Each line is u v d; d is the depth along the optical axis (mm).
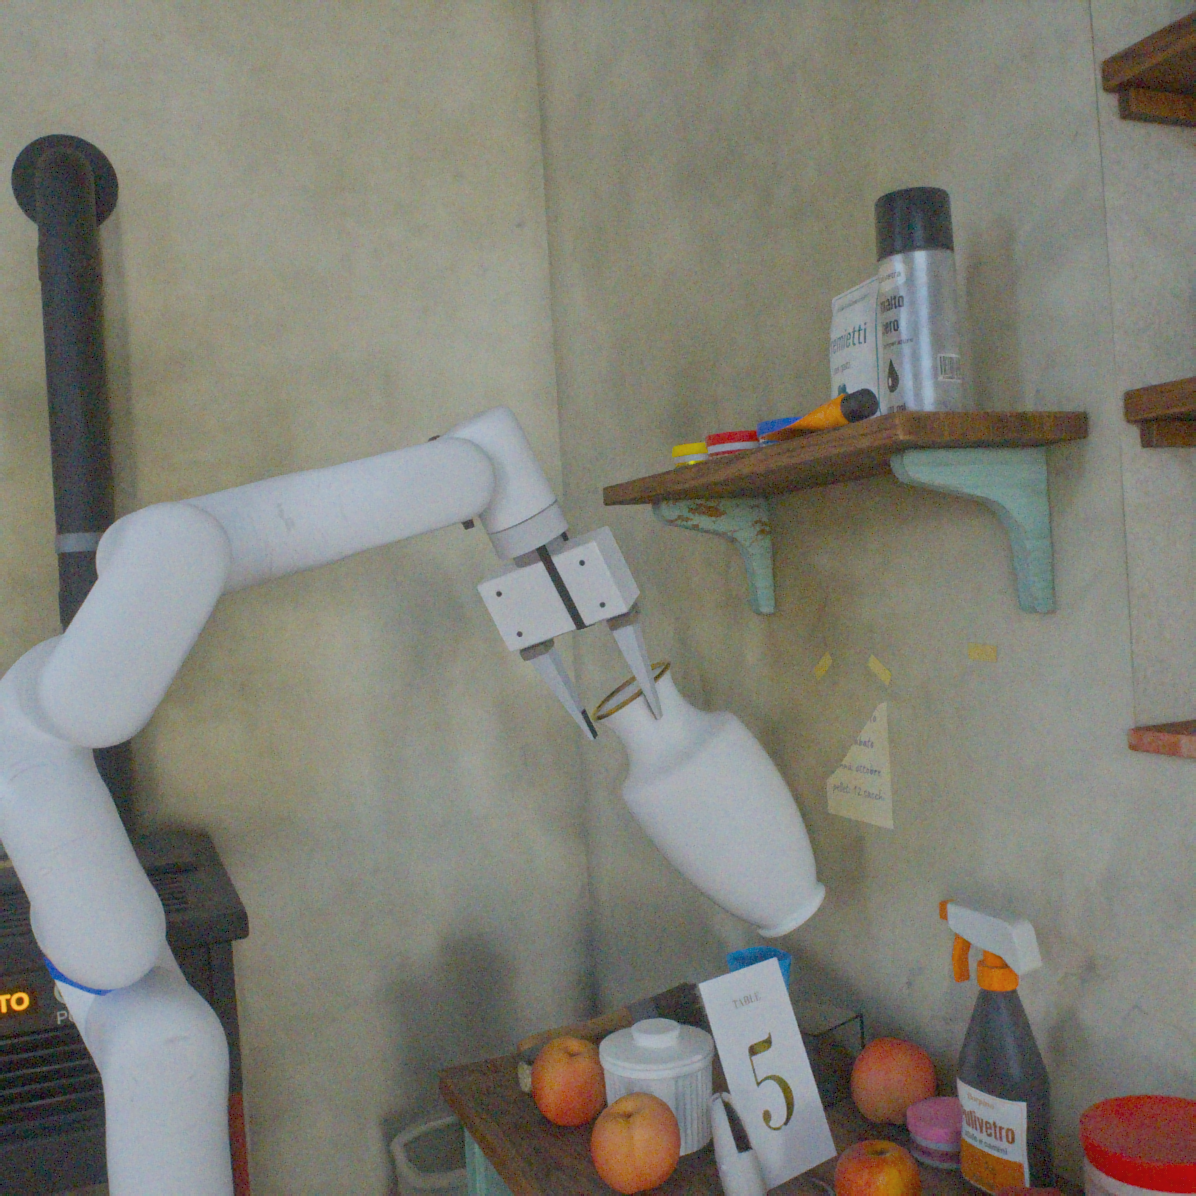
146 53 1873
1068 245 1004
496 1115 1252
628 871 1963
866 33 1237
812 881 1294
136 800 1863
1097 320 981
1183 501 994
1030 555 1035
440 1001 2037
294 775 1953
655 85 1688
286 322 1951
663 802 1244
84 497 1738
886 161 1221
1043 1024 1091
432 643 2038
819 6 1311
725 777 1238
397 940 2012
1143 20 984
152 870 1494
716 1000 1103
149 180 1876
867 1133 1157
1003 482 1025
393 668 2014
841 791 1376
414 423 2029
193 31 1899
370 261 2002
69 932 937
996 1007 1002
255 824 1929
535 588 1204
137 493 1868
